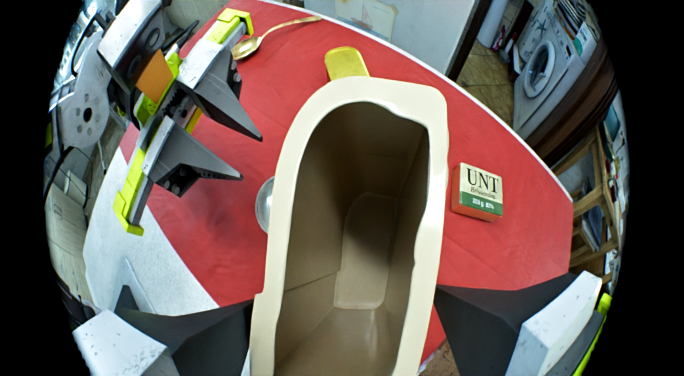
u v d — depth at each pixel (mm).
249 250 310
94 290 248
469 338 52
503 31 1390
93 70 76
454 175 332
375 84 91
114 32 51
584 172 733
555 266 278
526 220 316
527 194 332
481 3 731
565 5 459
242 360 67
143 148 118
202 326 51
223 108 133
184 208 329
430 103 85
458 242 310
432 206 76
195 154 123
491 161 355
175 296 279
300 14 485
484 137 372
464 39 952
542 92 900
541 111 941
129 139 382
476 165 352
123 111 146
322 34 455
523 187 337
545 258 287
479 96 1381
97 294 247
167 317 50
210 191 339
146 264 292
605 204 387
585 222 591
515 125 1243
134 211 115
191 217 324
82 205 1044
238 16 160
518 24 1321
